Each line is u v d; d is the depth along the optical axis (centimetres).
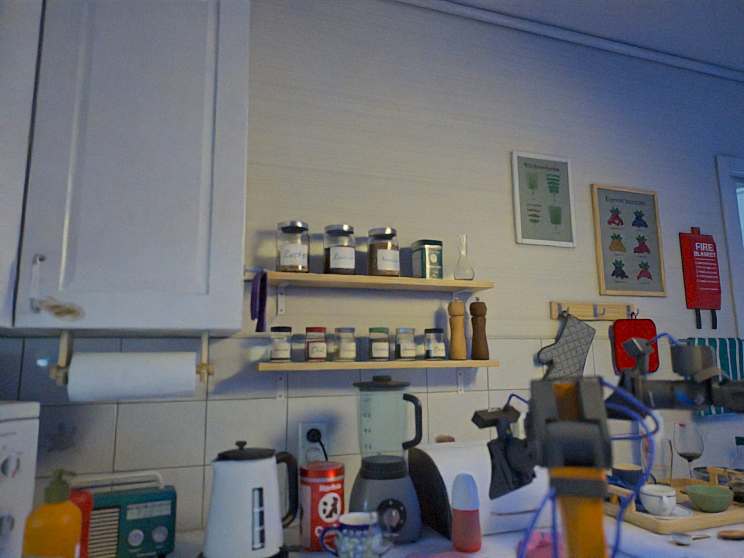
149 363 102.4
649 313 185.8
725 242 204.4
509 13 180.9
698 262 193.5
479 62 177.7
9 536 86.8
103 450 122.4
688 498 145.9
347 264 139.5
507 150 176.0
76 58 102.6
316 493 110.8
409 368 151.2
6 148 93.6
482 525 119.1
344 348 137.7
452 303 151.3
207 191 107.5
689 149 205.7
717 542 113.0
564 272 176.1
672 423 181.6
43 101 99.4
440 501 120.8
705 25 188.8
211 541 98.7
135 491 109.5
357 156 157.0
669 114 205.0
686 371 95.2
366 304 150.7
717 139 212.1
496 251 168.3
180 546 114.8
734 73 217.8
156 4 109.6
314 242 148.3
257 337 138.1
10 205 93.5
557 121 185.3
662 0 175.3
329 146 154.4
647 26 188.9
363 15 165.2
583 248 180.4
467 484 111.0
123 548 104.1
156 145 105.2
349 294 149.4
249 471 100.9
